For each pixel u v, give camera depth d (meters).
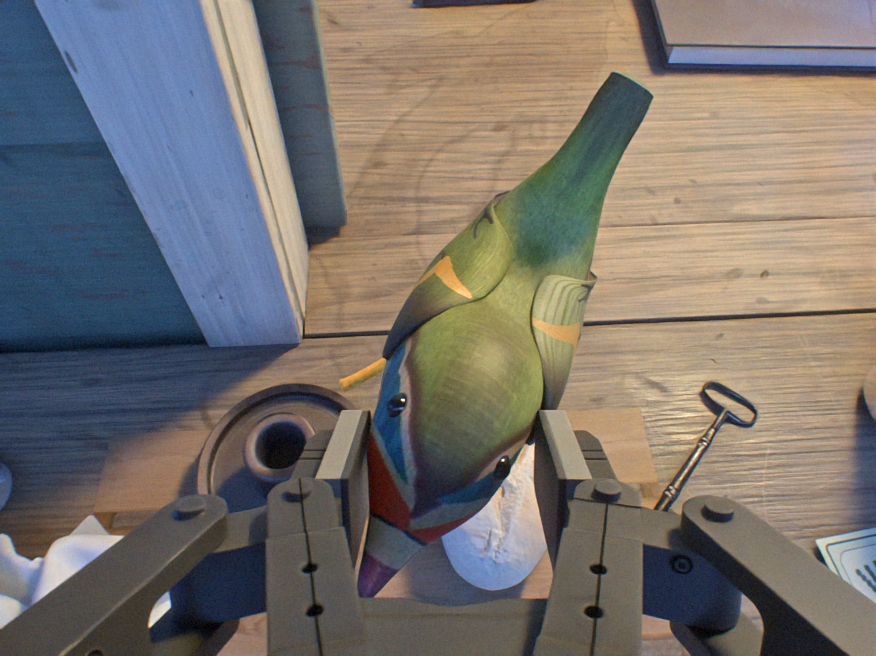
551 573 0.353
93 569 0.102
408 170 0.515
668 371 0.422
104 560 0.104
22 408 0.403
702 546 0.111
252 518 0.125
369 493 0.147
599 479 0.127
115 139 0.289
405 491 0.141
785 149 0.533
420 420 0.141
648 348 0.431
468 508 0.144
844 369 0.424
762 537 0.109
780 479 0.384
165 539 0.110
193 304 0.388
